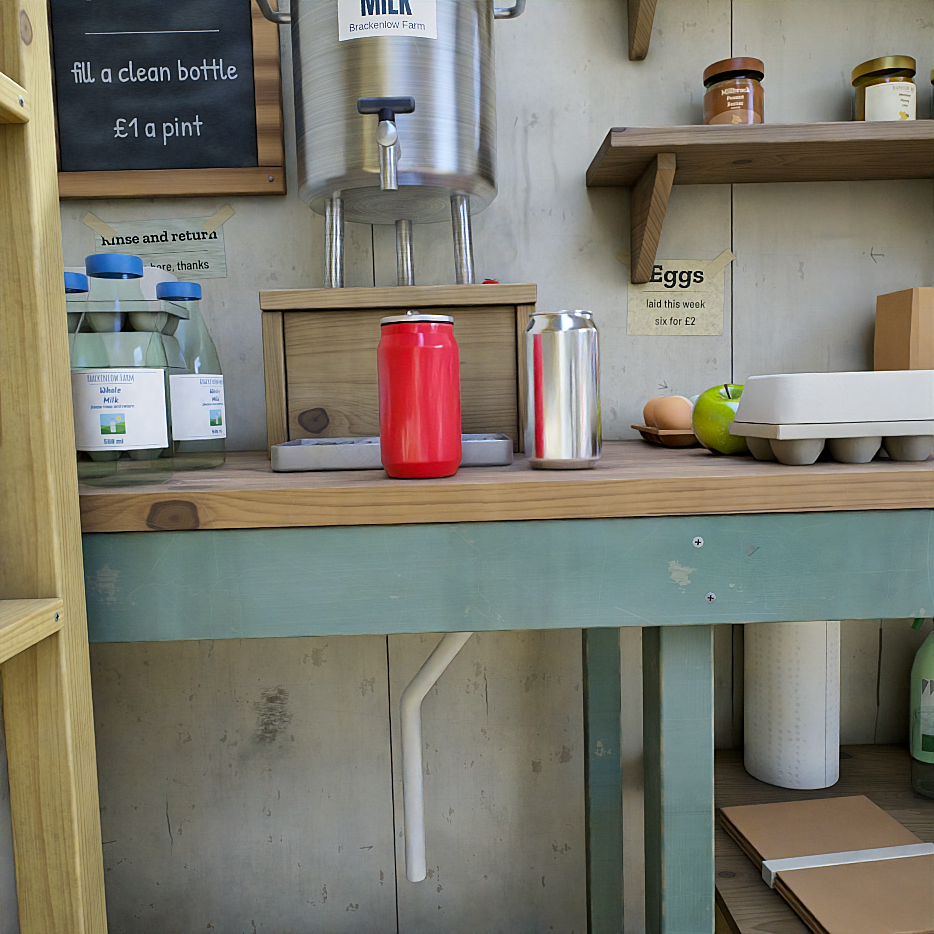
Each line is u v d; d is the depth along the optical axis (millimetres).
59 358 573
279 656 1201
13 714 570
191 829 1220
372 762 1216
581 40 1138
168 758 1211
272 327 937
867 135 967
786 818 977
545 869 1233
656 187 1018
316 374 948
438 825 1225
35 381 552
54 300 568
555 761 1219
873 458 753
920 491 637
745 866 914
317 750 1213
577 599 644
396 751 1215
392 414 671
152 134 1126
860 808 996
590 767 1126
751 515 641
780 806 1006
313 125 916
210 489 640
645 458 826
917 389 702
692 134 965
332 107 896
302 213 1151
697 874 712
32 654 567
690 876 712
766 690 1094
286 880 1228
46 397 554
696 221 1159
